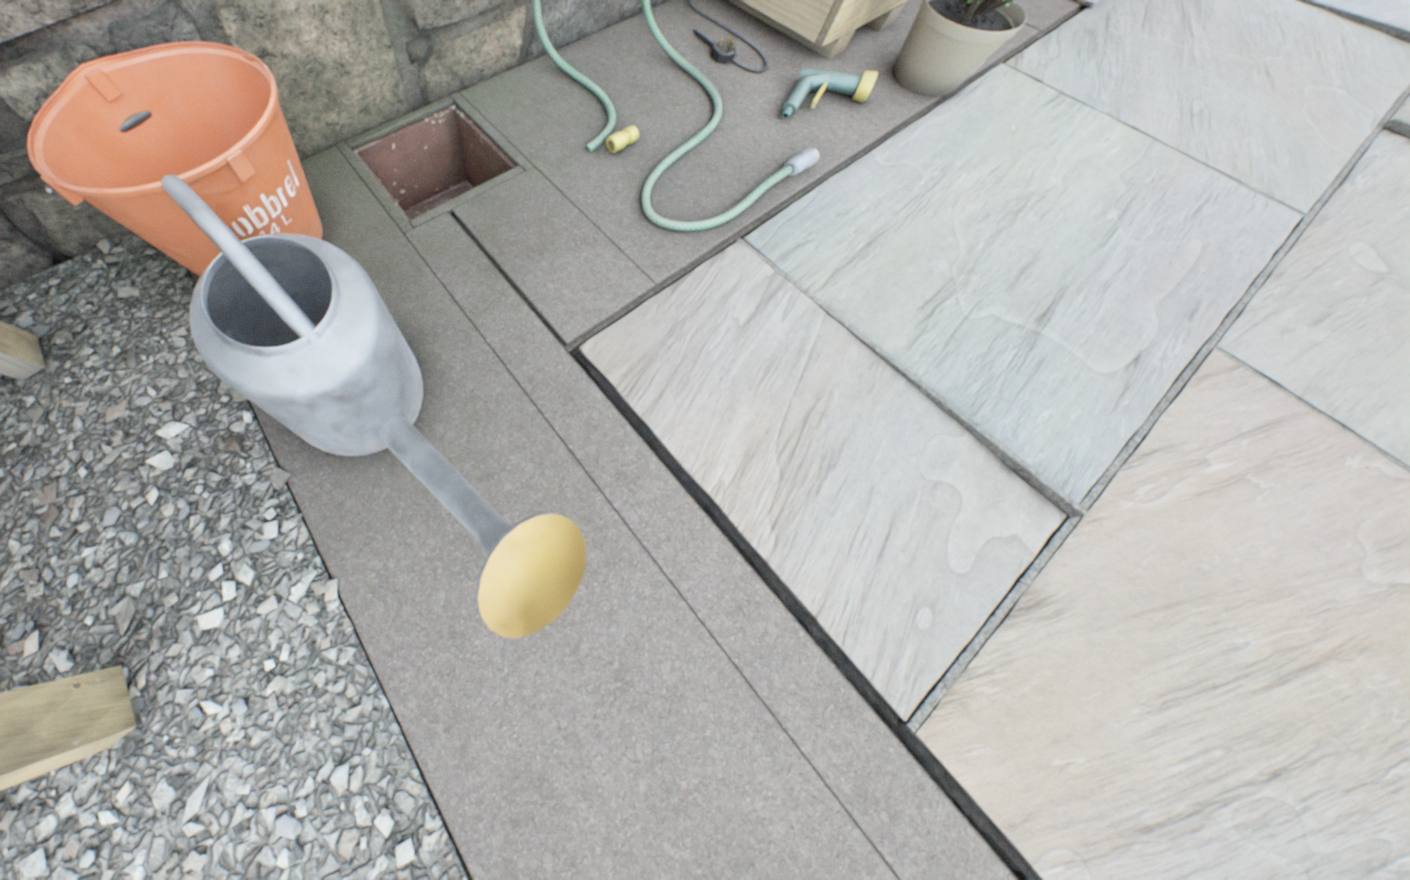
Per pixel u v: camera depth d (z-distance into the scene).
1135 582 0.604
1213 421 0.706
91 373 0.746
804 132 1.011
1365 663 0.564
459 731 0.531
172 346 0.767
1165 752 0.525
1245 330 0.783
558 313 0.794
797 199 0.938
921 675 0.559
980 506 0.650
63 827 0.495
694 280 0.831
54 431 0.701
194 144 0.798
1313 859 0.484
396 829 0.493
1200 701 0.546
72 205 0.799
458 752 0.523
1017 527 0.638
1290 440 0.692
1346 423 0.707
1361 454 0.683
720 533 0.631
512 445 0.687
